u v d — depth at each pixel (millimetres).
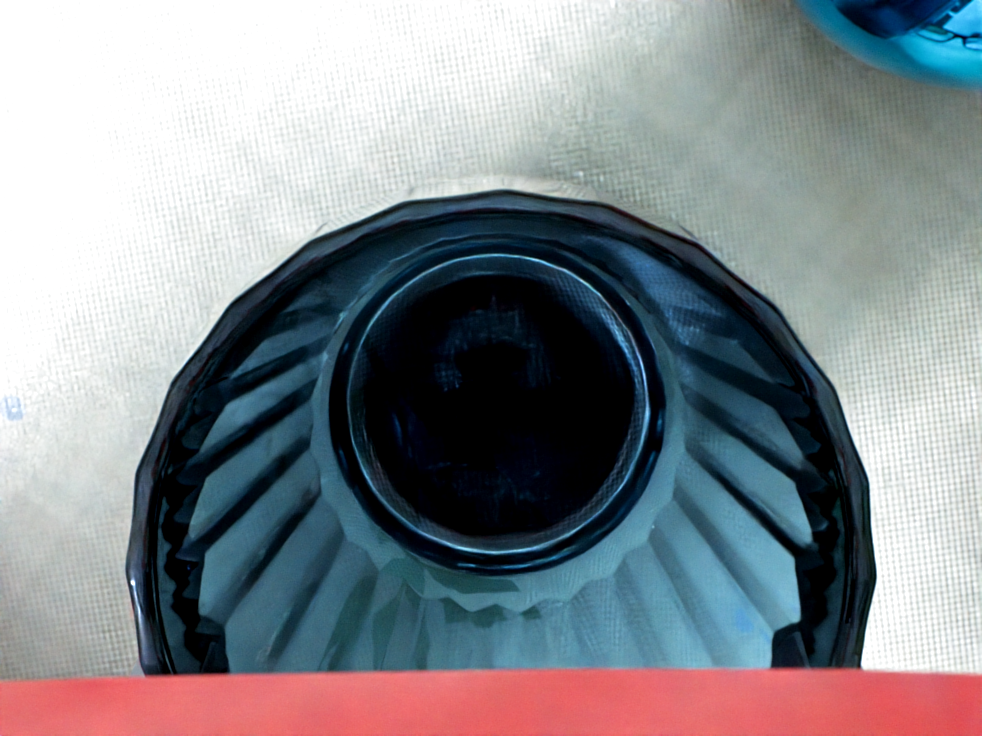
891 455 411
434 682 121
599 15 391
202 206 403
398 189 401
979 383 407
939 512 413
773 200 400
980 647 420
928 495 412
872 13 348
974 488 412
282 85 397
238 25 395
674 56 393
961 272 402
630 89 395
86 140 399
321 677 122
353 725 116
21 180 402
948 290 403
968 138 395
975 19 340
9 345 411
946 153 396
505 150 399
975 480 411
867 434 410
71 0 393
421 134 398
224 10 394
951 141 396
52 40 395
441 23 393
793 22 390
